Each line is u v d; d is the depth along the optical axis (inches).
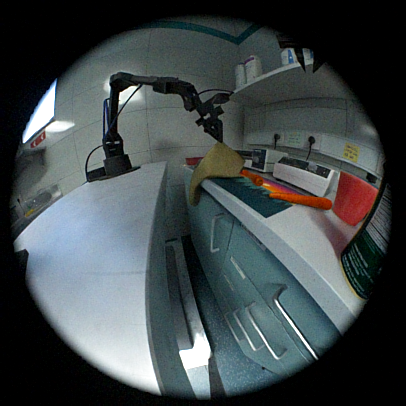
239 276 9.33
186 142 26.46
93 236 2.47
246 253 7.79
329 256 2.25
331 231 3.35
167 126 22.45
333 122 5.76
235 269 10.01
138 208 4.08
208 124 10.29
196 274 33.06
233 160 13.30
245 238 7.69
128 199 4.97
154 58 9.31
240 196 7.49
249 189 8.76
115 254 2.05
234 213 7.32
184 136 25.39
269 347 2.61
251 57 6.58
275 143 18.35
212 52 11.13
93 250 2.00
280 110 15.18
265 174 15.04
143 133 21.16
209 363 5.99
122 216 3.56
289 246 3.39
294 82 5.77
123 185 7.62
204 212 16.96
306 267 2.51
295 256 3.07
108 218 3.43
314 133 9.78
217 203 11.54
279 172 10.95
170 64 12.03
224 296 15.18
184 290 23.63
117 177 11.79
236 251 9.33
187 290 23.65
